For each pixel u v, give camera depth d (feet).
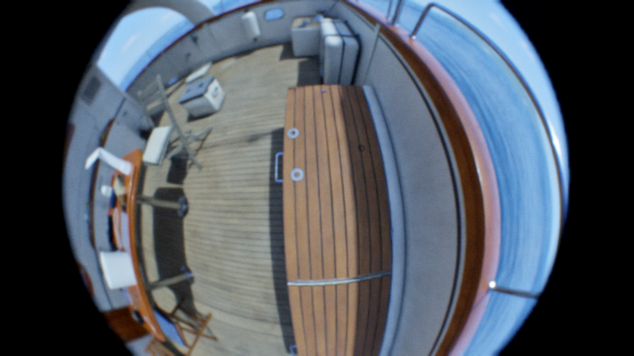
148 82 4.136
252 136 3.997
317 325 1.530
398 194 2.073
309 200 2.072
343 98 2.554
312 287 1.737
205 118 4.312
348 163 2.206
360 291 1.693
